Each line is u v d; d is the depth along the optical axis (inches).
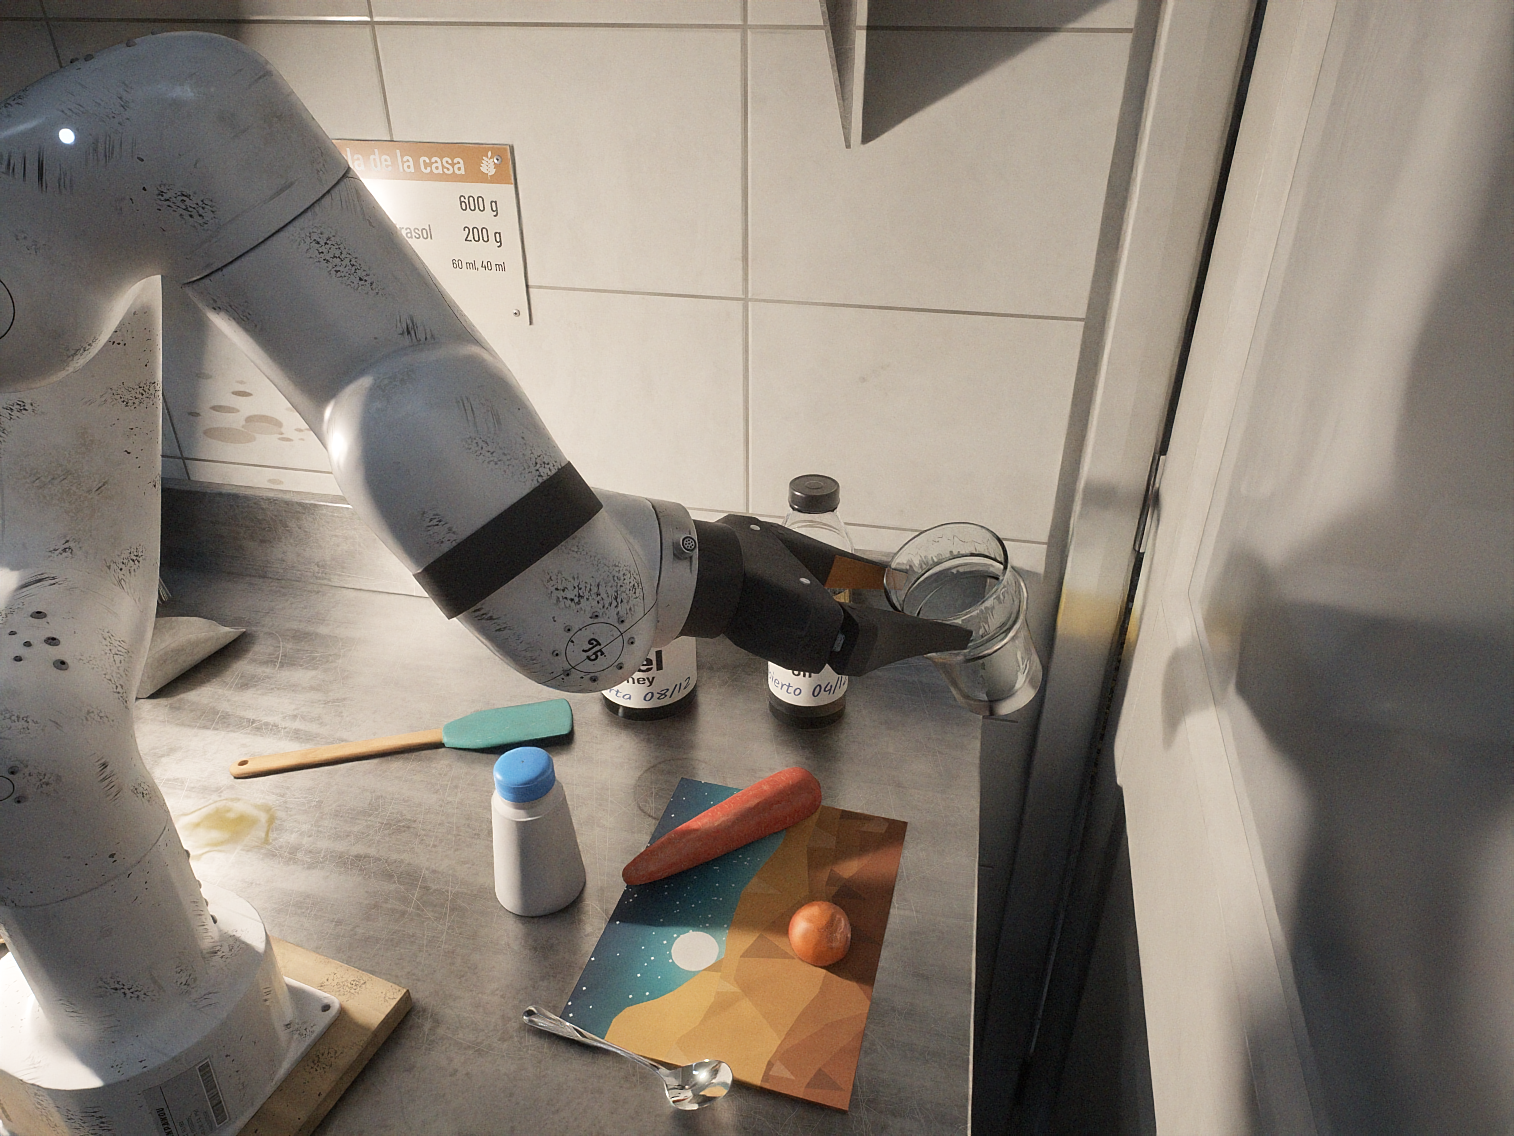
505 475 14.91
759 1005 23.97
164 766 31.48
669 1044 23.08
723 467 35.73
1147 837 27.64
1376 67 18.53
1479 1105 11.02
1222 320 26.28
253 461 39.95
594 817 29.60
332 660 36.48
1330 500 18.10
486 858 28.19
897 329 32.01
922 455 33.94
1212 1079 18.99
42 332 13.49
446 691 34.89
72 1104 18.72
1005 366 31.87
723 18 28.66
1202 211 28.18
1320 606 17.93
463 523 14.89
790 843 28.53
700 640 37.69
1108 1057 30.00
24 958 18.09
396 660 36.50
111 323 14.56
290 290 14.22
